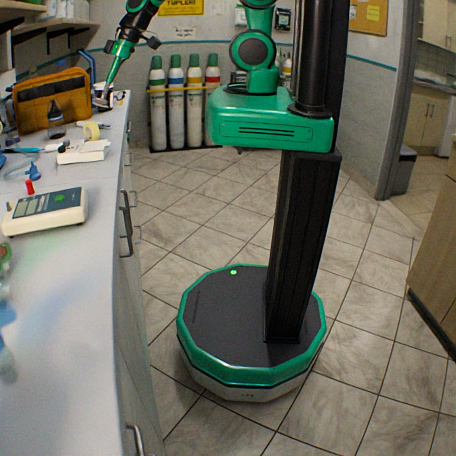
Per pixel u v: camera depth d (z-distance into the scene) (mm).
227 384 1021
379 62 2089
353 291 1630
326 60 552
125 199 769
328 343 1357
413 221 2221
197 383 1186
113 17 2415
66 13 1470
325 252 1900
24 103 811
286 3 2697
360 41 2235
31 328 305
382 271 1759
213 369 1019
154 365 1243
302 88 588
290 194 778
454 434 868
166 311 1497
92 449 205
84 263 403
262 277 1347
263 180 2644
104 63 2642
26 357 272
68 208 455
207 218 2162
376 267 1789
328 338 1381
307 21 513
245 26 2725
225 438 987
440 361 1206
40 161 686
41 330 305
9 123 930
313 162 729
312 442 963
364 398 1106
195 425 1028
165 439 968
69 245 433
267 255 1867
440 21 2722
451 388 1069
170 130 3049
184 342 1103
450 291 1222
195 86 2839
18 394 233
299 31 671
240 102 661
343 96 2668
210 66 2798
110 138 800
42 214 441
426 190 2685
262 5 624
